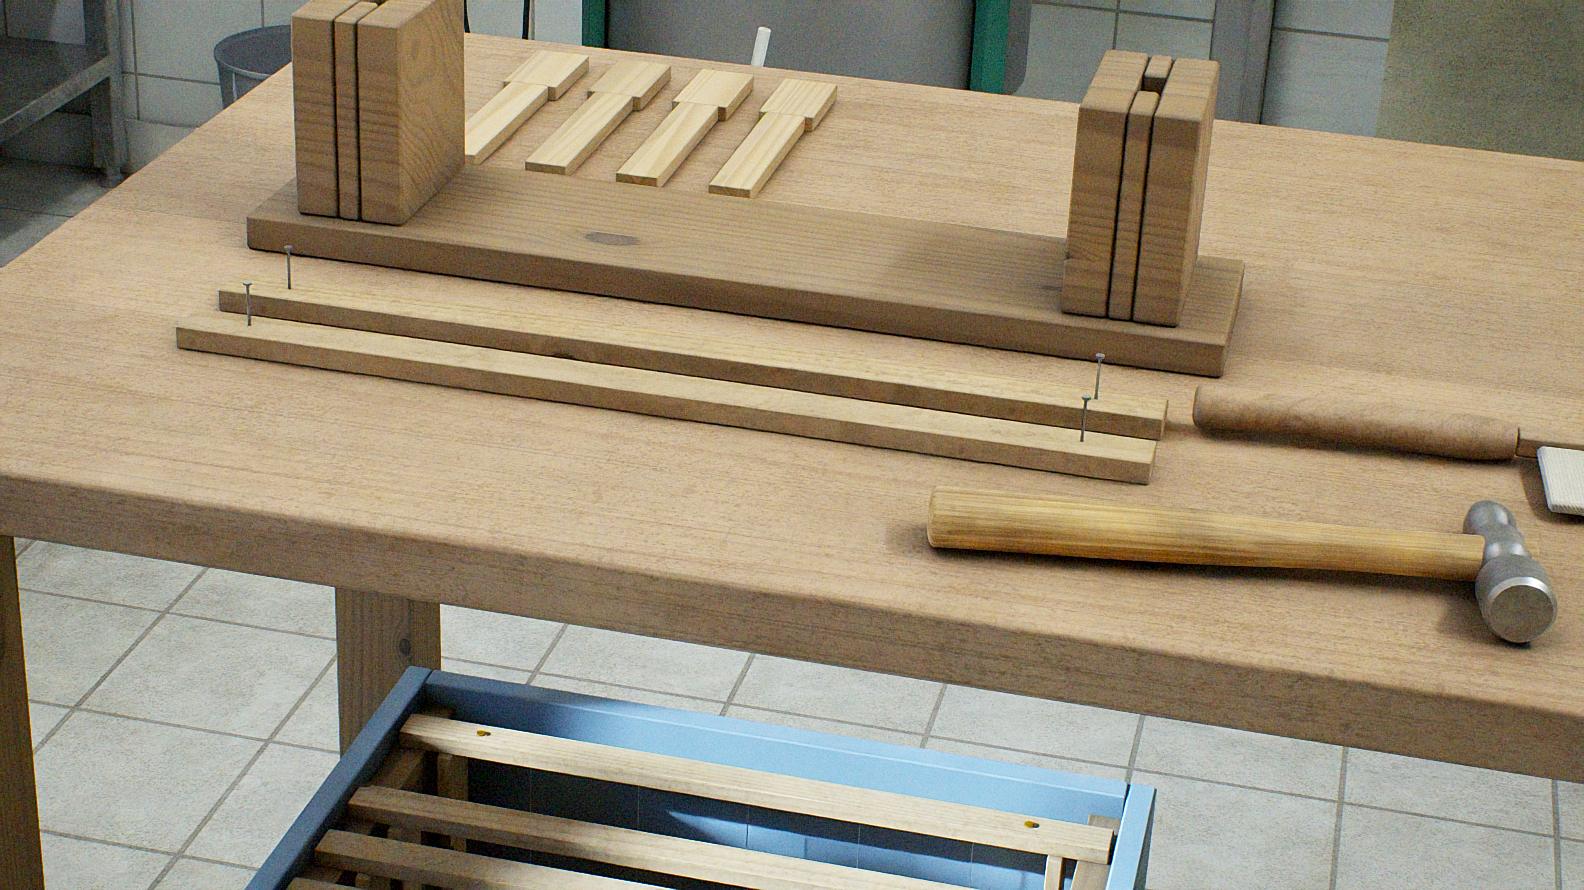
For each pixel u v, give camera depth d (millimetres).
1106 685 1106
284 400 1267
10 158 3977
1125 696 1106
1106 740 2635
